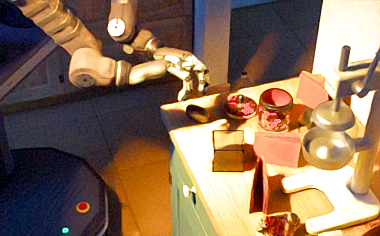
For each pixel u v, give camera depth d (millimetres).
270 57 3690
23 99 3221
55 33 1620
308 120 1849
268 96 1870
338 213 1622
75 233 2430
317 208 1662
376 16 1742
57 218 2483
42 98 3327
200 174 1748
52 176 2644
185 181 1962
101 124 3265
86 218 2484
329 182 1699
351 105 1964
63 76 3227
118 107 3362
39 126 3251
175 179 2083
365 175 1629
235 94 1997
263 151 1757
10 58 1954
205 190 1705
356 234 1602
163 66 1640
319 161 1506
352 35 1877
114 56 3237
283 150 1736
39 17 1584
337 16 1934
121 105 3374
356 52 1875
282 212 1652
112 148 3138
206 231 1849
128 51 1860
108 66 1622
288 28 3907
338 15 1928
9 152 2582
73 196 2565
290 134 1742
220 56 3256
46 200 2547
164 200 2897
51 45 2078
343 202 1648
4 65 1928
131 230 2771
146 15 3152
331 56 2018
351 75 1399
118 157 3094
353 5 1839
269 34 3859
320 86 1925
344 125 1456
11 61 1943
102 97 3420
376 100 1493
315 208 1662
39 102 3336
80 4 3007
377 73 1416
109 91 3433
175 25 3239
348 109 1486
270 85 2031
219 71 3312
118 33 1860
